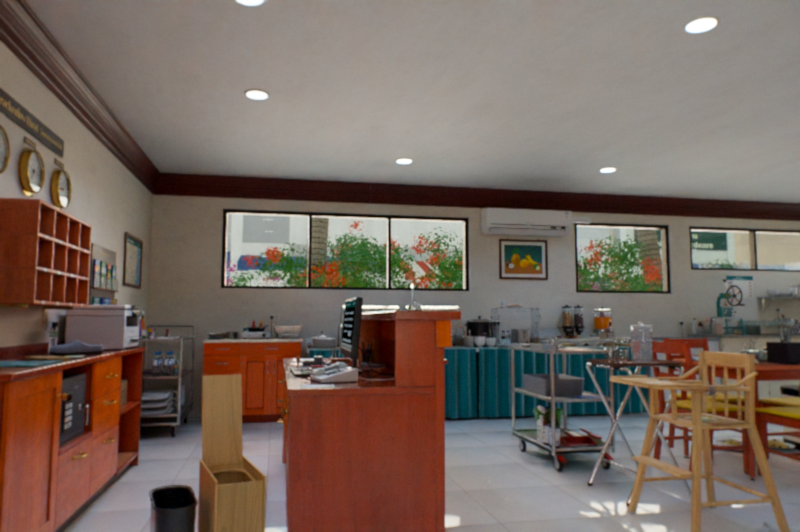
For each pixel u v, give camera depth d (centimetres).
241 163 604.5
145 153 568.9
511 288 719.4
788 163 599.8
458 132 503.2
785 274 798.2
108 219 480.6
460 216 714.8
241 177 659.5
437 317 256.7
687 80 393.3
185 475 396.1
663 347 422.0
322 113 457.6
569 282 735.1
